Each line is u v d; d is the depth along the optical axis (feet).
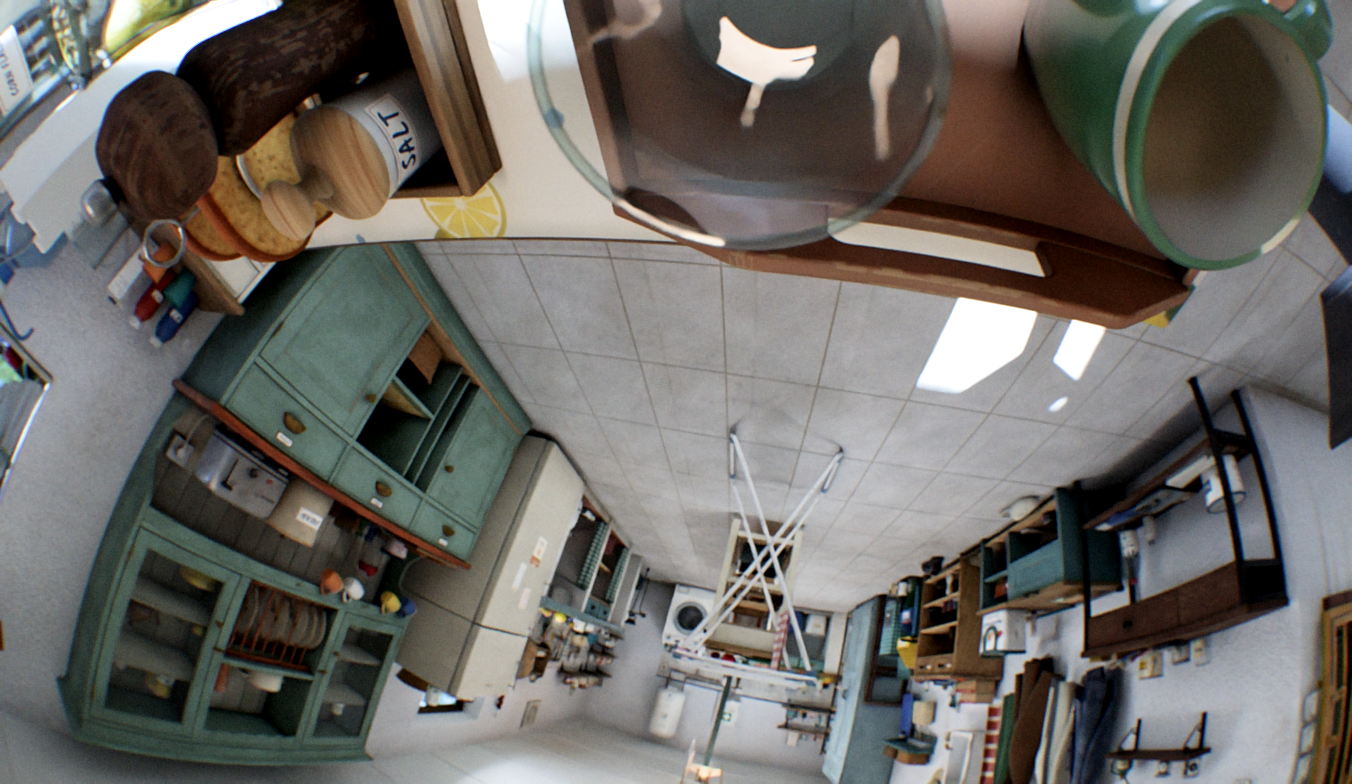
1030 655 5.952
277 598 4.038
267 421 3.215
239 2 0.389
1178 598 2.382
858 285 3.674
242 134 0.299
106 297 2.060
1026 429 4.478
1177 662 2.336
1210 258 0.183
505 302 5.262
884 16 0.347
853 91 0.434
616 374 5.955
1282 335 1.733
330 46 0.347
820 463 6.507
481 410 6.708
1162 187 0.247
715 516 9.823
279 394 3.330
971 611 7.546
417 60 0.437
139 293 2.452
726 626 7.950
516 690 11.460
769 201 0.548
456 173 0.594
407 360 6.183
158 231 2.066
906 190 0.517
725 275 4.033
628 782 10.098
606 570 13.443
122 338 2.321
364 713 4.914
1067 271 0.414
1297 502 1.479
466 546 6.606
